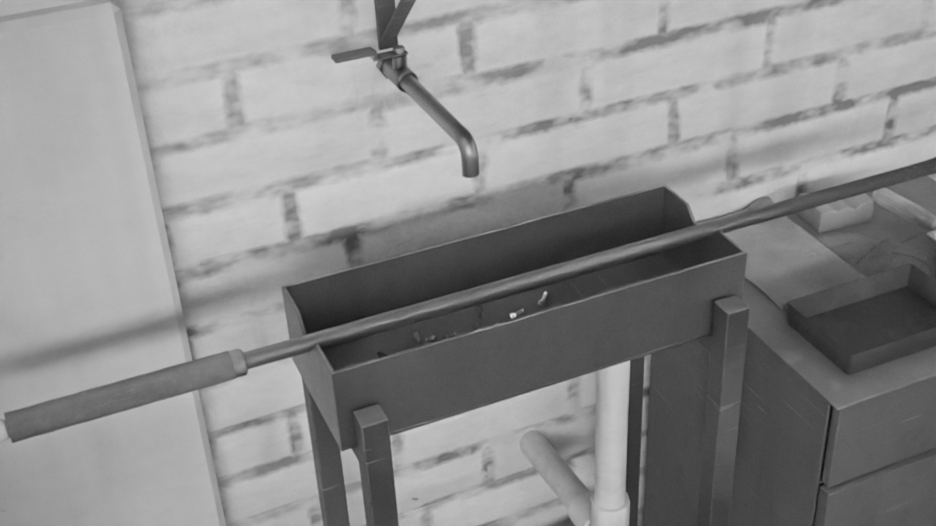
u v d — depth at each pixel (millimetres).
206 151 1464
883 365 1541
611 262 1468
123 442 1554
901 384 1509
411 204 1619
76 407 1264
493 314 1526
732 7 1673
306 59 1461
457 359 1336
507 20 1544
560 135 1662
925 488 1640
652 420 1968
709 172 1803
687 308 1441
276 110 1476
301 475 1769
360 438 1300
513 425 1893
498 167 1647
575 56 1617
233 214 1518
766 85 1764
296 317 1377
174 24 1373
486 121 1602
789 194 1889
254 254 1566
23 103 1296
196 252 1524
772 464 1657
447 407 1364
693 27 1669
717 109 1749
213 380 1311
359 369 1288
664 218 1592
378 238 1624
